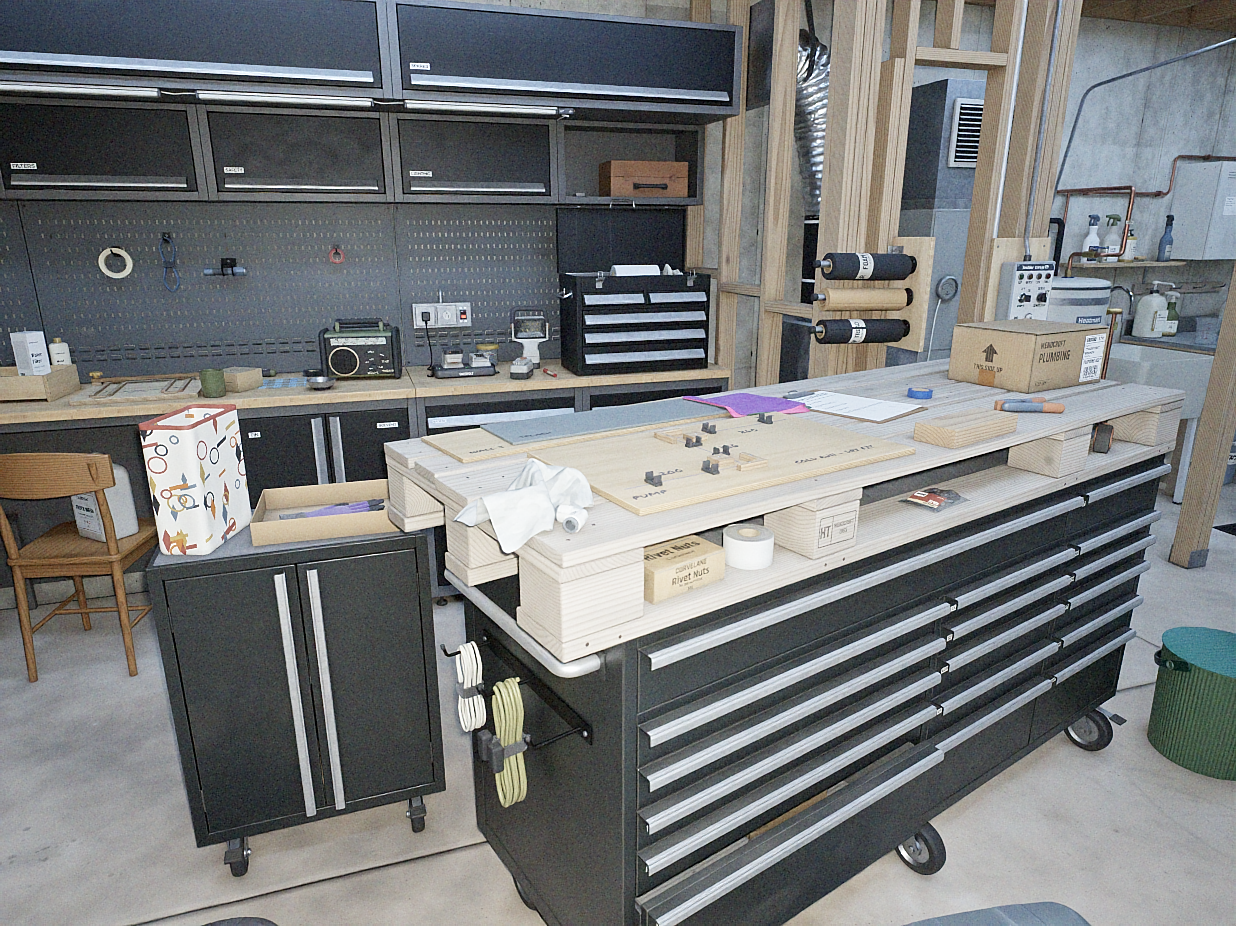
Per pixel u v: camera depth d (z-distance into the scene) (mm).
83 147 2742
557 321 3641
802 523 1349
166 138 2811
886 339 2632
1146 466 2105
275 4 2535
